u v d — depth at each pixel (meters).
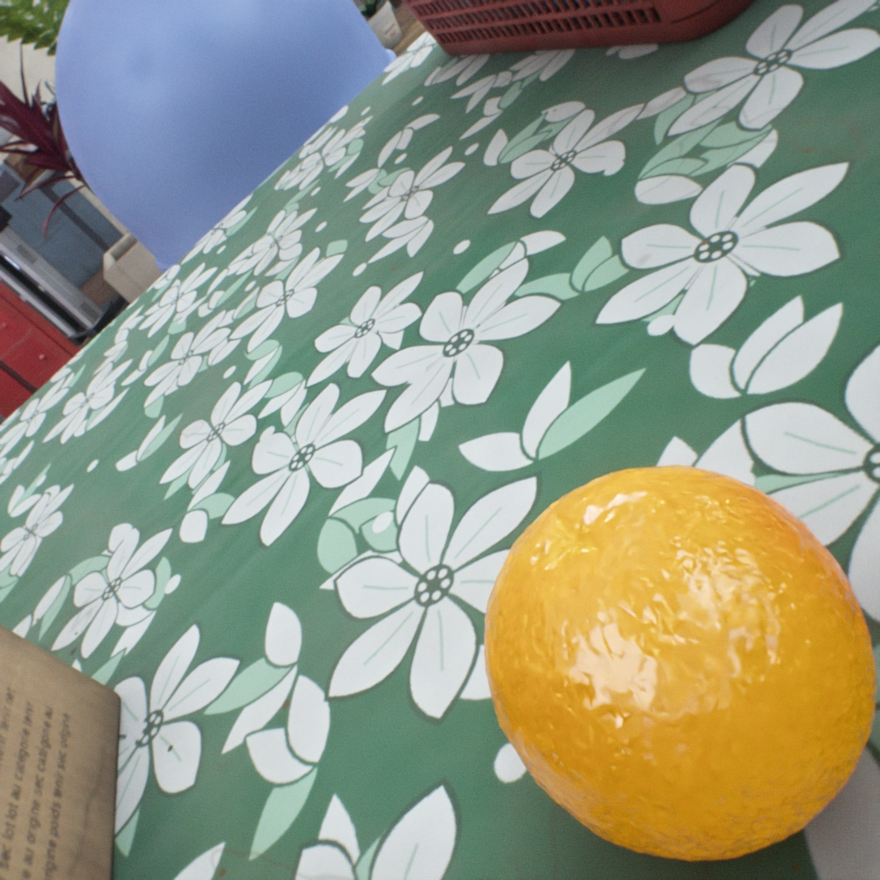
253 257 0.725
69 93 1.018
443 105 0.674
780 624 0.140
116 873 0.306
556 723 0.149
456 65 0.727
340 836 0.254
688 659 0.138
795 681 0.139
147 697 0.370
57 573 0.531
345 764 0.272
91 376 0.802
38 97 3.332
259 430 0.484
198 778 0.313
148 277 3.415
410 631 0.294
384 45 3.467
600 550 0.150
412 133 0.677
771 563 0.146
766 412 0.259
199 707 0.341
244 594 0.376
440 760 0.249
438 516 0.327
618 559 0.147
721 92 0.408
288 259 0.661
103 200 1.110
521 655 0.155
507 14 0.610
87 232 3.865
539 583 0.155
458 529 0.314
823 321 0.269
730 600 0.140
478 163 0.545
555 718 0.149
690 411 0.280
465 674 0.265
